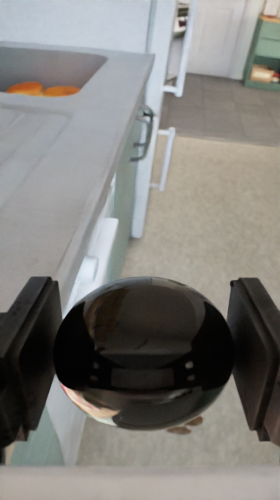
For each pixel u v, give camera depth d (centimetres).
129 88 75.4
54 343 10.2
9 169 45.9
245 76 399.9
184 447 99.4
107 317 9.4
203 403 9.5
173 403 9.2
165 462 95.7
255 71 387.0
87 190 42.5
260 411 8.3
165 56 107.4
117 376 9.0
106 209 63.2
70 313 10.1
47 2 98.2
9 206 38.5
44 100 65.0
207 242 173.7
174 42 341.3
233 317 10.7
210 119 307.5
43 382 9.4
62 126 58.1
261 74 388.8
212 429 104.2
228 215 194.0
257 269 161.6
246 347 9.3
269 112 338.4
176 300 9.8
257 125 307.1
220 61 413.3
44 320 9.5
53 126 57.8
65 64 101.1
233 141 273.7
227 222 188.7
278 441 7.7
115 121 60.2
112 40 104.8
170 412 9.2
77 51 99.0
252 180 228.0
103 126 58.1
